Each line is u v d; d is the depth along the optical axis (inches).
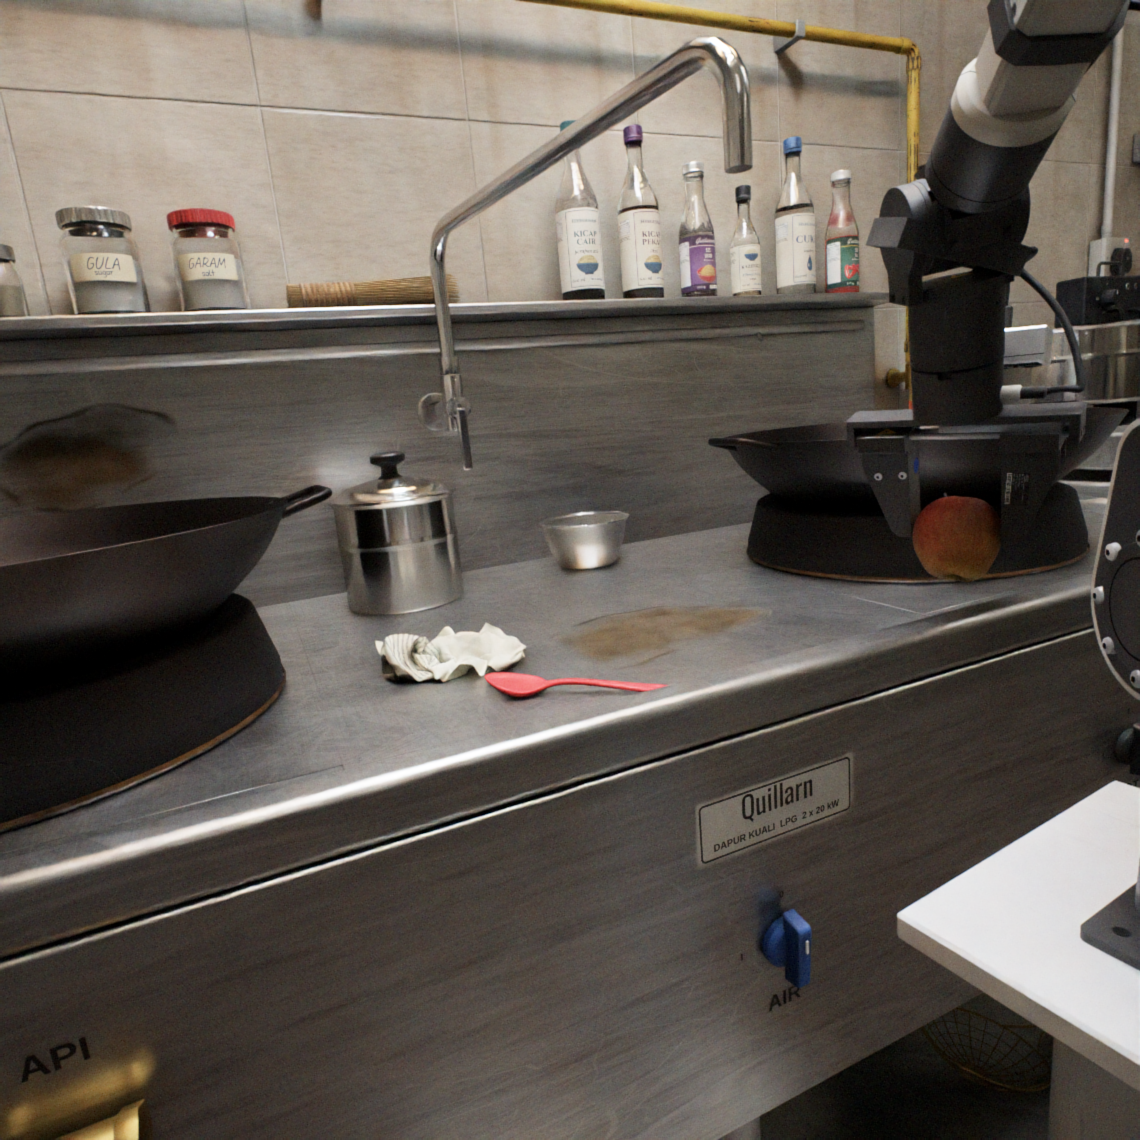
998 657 22.09
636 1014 18.47
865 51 55.18
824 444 30.36
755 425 54.06
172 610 19.92
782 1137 32.35
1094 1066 10.30
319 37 40.62
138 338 37.71
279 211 41.18
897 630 20.85
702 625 27.57
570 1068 17.89
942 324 18.86
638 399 49.84
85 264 34.53
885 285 59.51
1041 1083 32.47
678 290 52.04
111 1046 13.49
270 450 41.06
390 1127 16.13
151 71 37.82
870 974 21.91
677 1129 19.69
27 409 36.31
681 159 50.54
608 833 17.24
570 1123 18.17
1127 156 68.73
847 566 31.93
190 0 38.01
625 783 17.21
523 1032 17.16
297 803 14.29
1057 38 13.24
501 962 16.61
